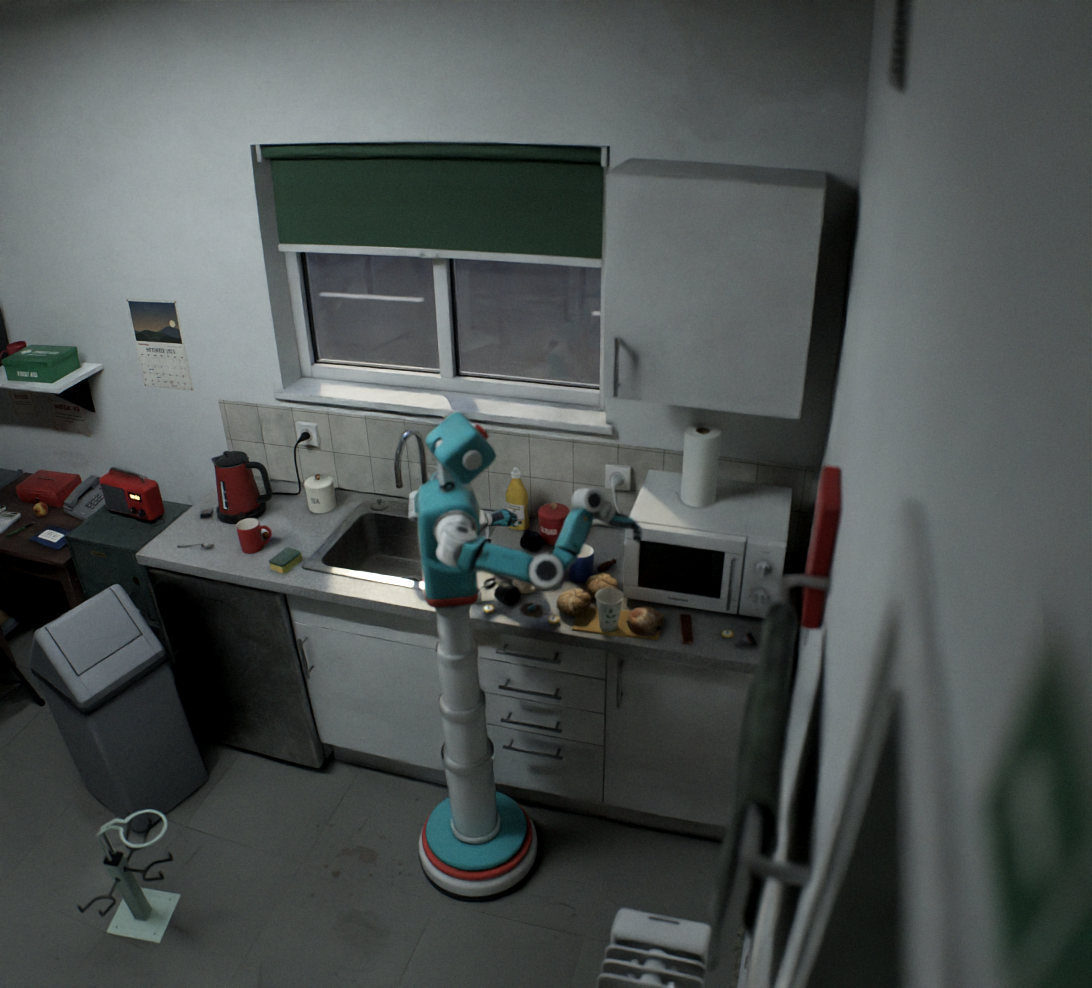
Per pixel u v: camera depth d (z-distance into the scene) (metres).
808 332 2.202
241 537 2.782
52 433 3.488
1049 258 0.399
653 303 2.268
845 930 0.899
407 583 2.682
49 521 3.261
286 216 2.787
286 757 3.128
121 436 3.384
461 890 2.649
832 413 2.391
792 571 2.761
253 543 2.798
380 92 2.451
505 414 2.873
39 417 3.464
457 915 2.634
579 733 2.723
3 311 3.231
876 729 0.785
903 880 0.838
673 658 2.428
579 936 2.576
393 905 2.657
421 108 2.449
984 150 0.578
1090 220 0.338
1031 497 0.396
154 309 3.030
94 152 2.770
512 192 2.574
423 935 2.564
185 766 2.949
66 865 2.677
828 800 1.084
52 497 3.327
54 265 3.052
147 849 2.779
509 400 2.974
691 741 2.623
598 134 2.371
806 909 0.972
